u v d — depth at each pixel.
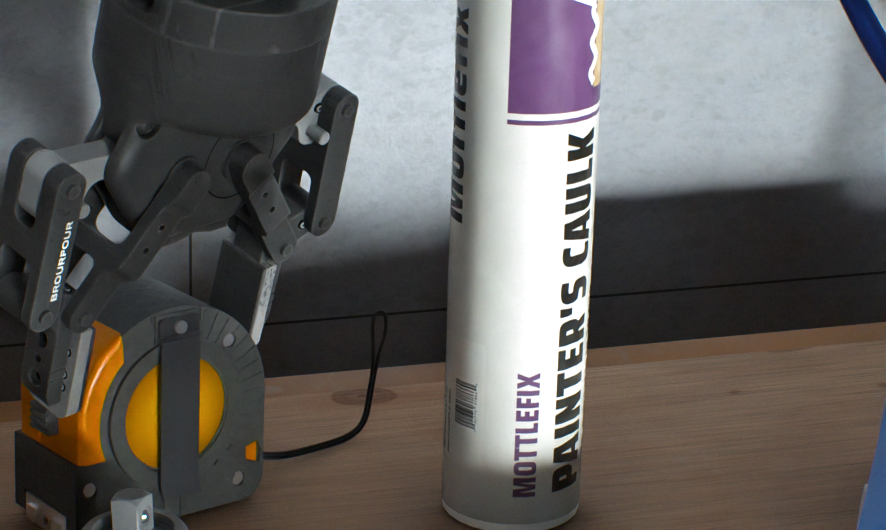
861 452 0.919
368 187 1.127
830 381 0.992
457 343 0.827
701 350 1.026
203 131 0.743
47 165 0.735
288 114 0.754
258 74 0.736
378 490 0.873
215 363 0.832
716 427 0.940
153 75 0.736
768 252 1.207
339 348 1.149
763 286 1.212
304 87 0.755
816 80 1.184
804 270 1.217
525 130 0.790
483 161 0.798
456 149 0.810
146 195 0.766
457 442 0.838
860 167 1.208
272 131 0.754
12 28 1.049
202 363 0.829
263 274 0.840
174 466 0.829
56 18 1.054
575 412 0.835
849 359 1.017
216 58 0.729
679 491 0.880
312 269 1.131
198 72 0.732
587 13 0.785
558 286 0.811
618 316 1.192
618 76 1.149
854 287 1.230
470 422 0.830
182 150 0.768
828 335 1.048
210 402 0.836
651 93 1.158
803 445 0.925
